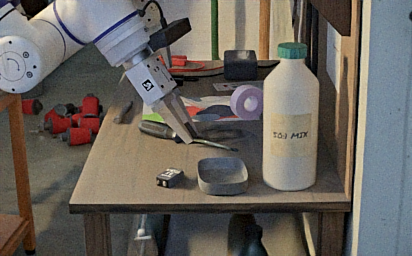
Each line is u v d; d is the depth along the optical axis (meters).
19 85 1.243
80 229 2.851
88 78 4.834
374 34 1.041
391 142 1.091
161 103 1.371
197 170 1.248
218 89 1.756
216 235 1.837
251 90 1.527
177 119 1.389
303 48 1.165
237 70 1.815
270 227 1.871
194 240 1.813
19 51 1.224
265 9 2.274
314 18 1.419
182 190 1.227
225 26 2.836
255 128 1.502
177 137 1.420
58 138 3.780
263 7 2.273
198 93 1.730
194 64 1.974
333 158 1.323
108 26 1.345
